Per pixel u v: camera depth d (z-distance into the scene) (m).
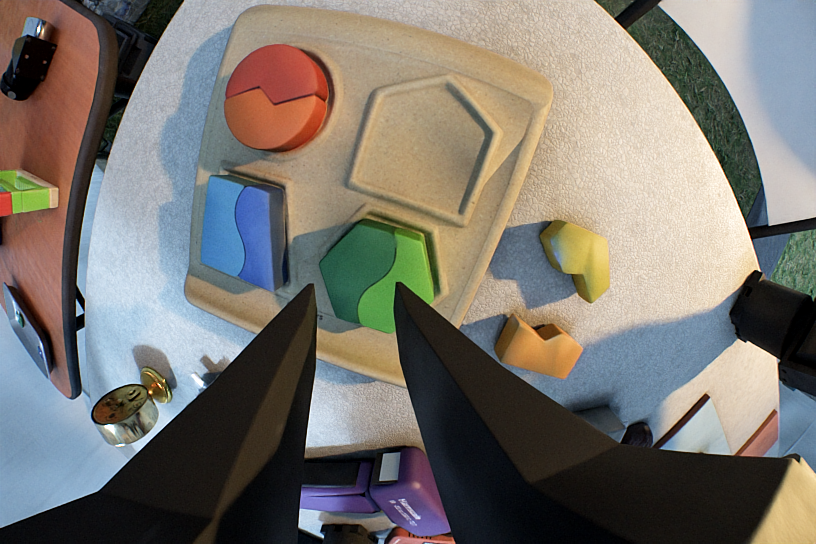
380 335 0.152
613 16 0.611
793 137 0.135
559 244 0.128
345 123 0.116
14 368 0.199
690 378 0.170
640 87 0.114
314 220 0.133
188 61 0.120
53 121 0.125
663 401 0.177
